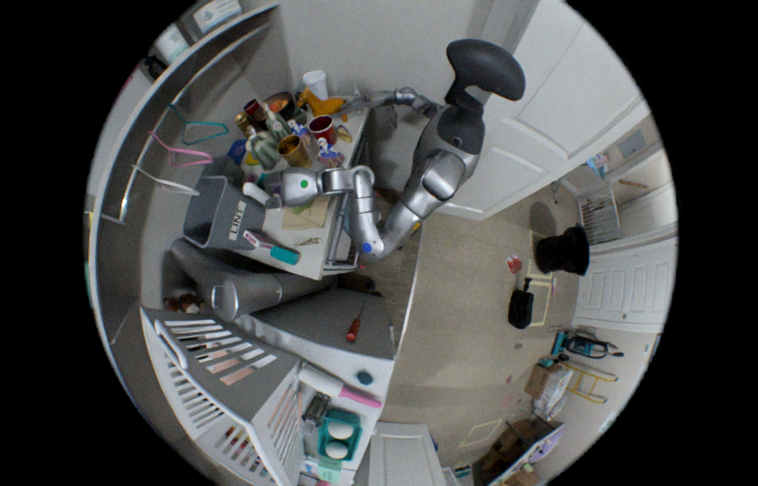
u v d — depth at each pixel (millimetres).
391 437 832
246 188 325
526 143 449
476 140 269
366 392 326
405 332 1254
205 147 387
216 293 251
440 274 1339
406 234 328
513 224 1417
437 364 1191
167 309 203
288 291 483
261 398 142
